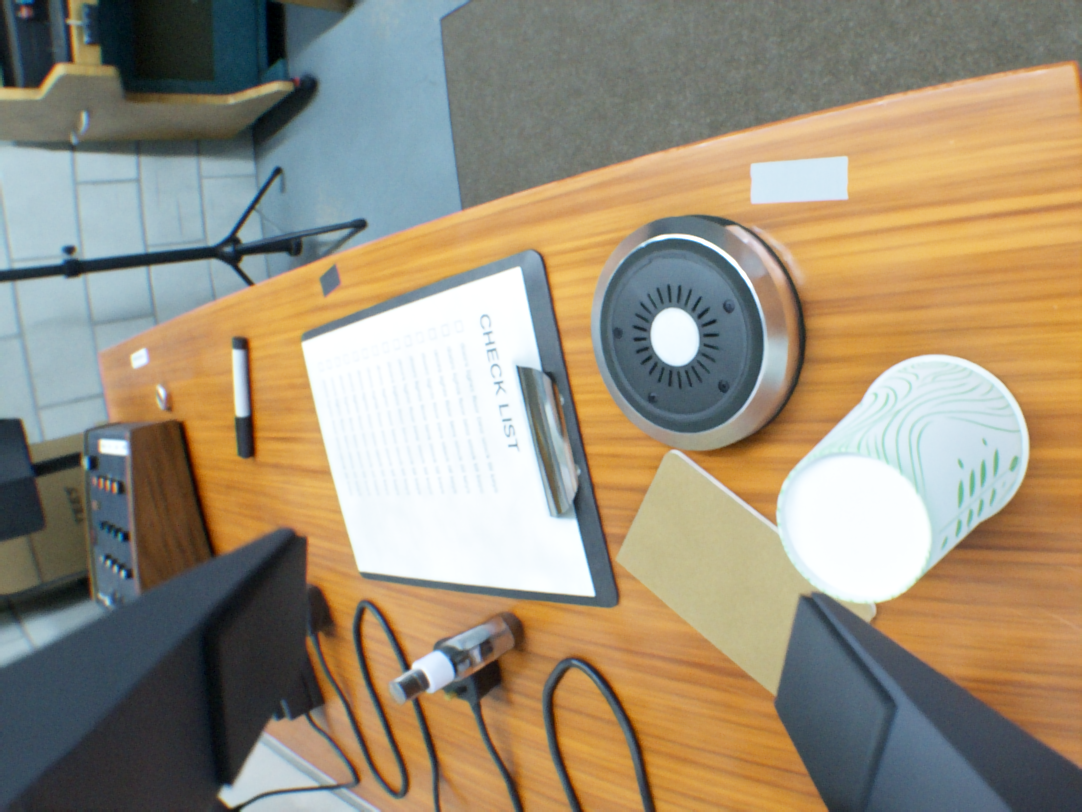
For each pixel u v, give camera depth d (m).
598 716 0.488
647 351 0.371
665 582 0.422
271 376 0.649
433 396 0.502
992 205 0.291
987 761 0.066
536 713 0.526
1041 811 0.058
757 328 0.336
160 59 1.675
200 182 2.124
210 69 1.816
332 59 1.951
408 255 0.495
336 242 2.084
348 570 0.639
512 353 0.450
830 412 0.350
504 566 0.498
